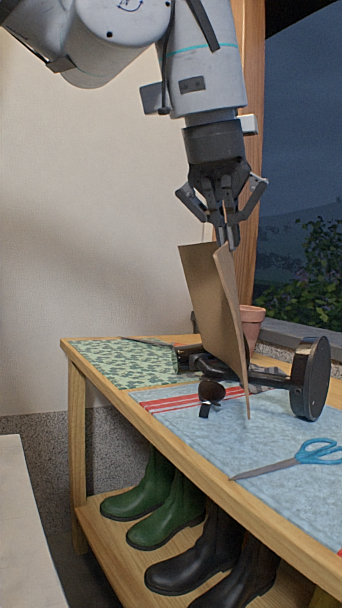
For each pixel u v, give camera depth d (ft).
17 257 2.995
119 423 3.806
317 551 0.719
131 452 3.942
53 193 3.104
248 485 1.030
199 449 1.271
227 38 0.964
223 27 0.939
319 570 0.681
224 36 0.954
